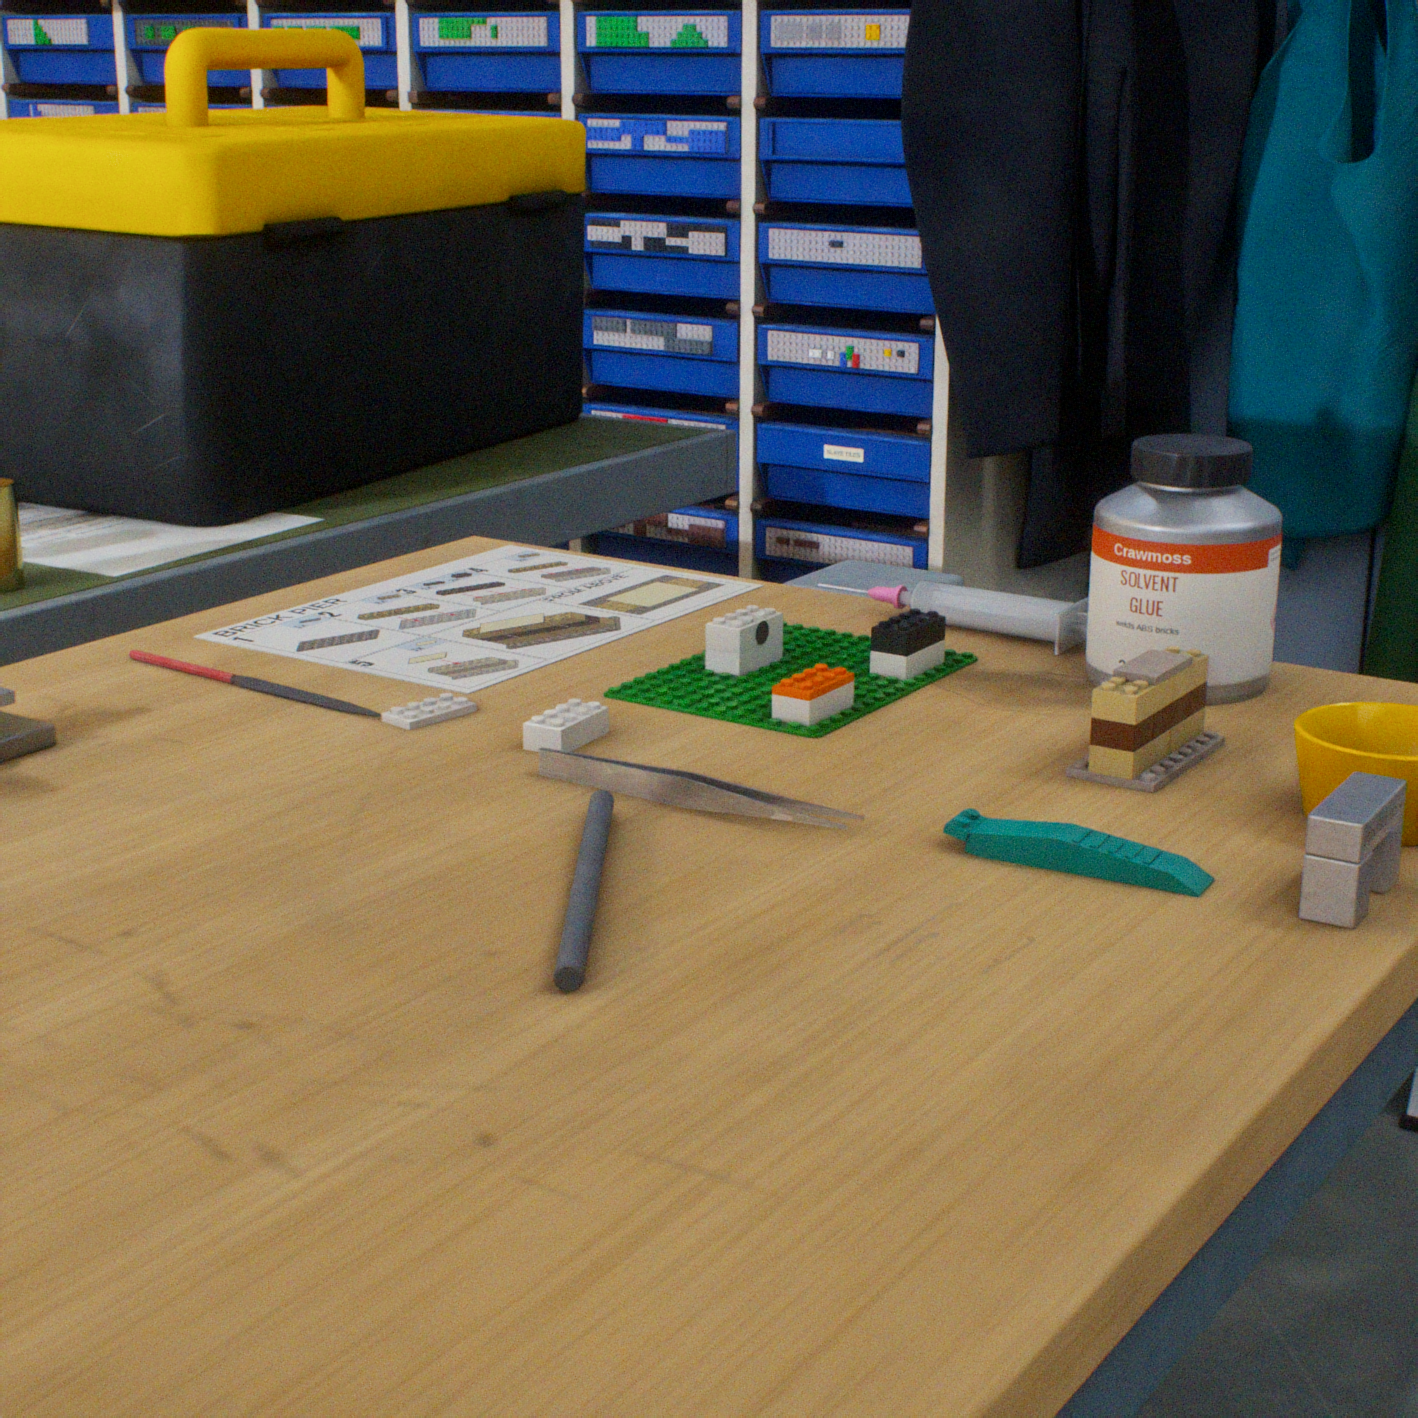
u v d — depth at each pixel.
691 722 0.804
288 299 1.135
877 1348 0.419
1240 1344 1.833
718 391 2.565
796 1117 0.509
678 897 0.640
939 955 0.599
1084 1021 0.559
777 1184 0.479
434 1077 0.528
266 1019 0.559
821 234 2.414
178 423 1.101
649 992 0.576
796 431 2.497
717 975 0.586
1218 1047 0.545
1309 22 2.383
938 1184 0.479
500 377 1.338
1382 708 0.722
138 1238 0.457
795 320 2.555
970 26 2.257
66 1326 0.426
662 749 0.773
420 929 0.616
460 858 0.670
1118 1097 0.519
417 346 1.250
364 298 1.196
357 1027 0.555
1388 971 0.593
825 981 0.583
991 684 0.852
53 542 1.087
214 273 1.082
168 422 1.103
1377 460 2.440
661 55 2.503
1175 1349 0.507
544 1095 0.519
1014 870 0.661
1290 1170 0.562
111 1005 0.567
